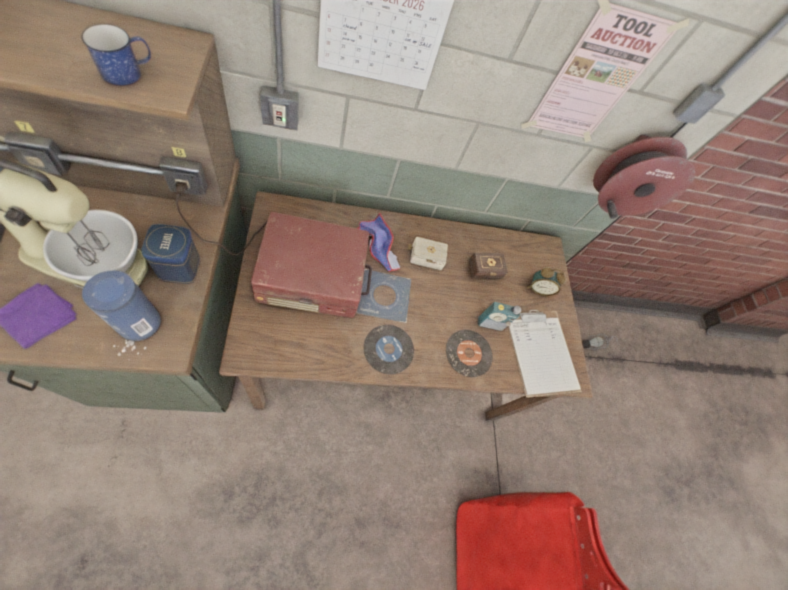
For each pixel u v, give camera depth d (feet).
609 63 3.469
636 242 6.556
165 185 3.910
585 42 3.310
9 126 3.292
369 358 4.323
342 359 4.258
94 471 5.400
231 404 6.134
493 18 3.168
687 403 8.027
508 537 5.141
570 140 4.263
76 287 3.524
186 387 4.304
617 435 7.378
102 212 3.396
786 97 4.133
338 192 5.038
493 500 5.521
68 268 3.311
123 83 2.839
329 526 5.741
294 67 3.553
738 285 7.819
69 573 4.914
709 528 7.012
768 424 8.256
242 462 5.837
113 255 3.560
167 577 5.104
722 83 3.562
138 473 5.500
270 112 3.789
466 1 3.061
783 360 9.118
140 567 5.087
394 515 5.988
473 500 5.911
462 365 4.533
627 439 7.389
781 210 5.754
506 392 4.553
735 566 6.827
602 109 3.884
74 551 5.010
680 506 7.065
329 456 6.132
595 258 6.993
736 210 5.767
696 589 6.519
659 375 8.165
